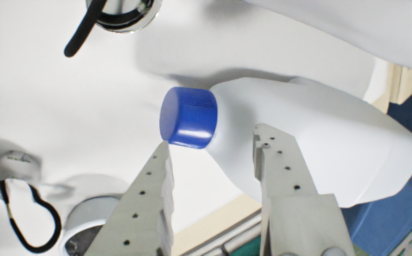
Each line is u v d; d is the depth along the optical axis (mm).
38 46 144
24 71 148
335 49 262
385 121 215
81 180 219
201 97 154
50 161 195
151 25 173
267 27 213
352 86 313
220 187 309
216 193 313
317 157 147
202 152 263
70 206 230
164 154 102
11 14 121
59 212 227
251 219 1656
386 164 186
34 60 148
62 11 140
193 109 148
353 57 283
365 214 710
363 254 1233
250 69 230
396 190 245
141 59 184
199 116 149
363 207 696
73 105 179
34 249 144
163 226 78
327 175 160
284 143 101
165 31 180
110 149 215
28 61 146
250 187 162
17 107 158
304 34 233
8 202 164
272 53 230
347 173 167
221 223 364
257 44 218
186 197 293
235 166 161
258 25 208
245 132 152
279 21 214
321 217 56
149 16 144
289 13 58
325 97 190
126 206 78
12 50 135
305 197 62
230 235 1635
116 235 67
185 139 152
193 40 193
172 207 97
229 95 164
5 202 161
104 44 166
